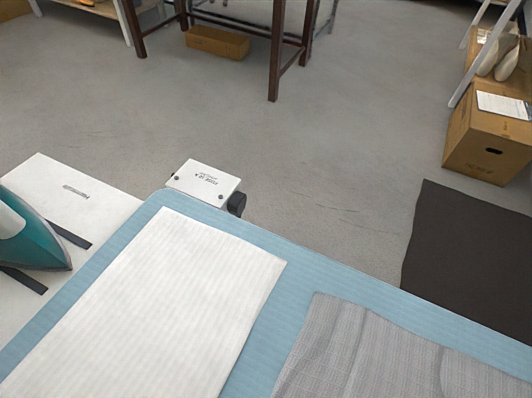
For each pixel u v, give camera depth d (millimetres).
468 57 2343
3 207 383
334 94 2311
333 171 1802
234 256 452
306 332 392
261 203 1623
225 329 388
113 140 1860
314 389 354
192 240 465
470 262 1465
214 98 2191
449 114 2232
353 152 1916
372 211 1632
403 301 426
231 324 392
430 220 1607
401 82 2474
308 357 374
